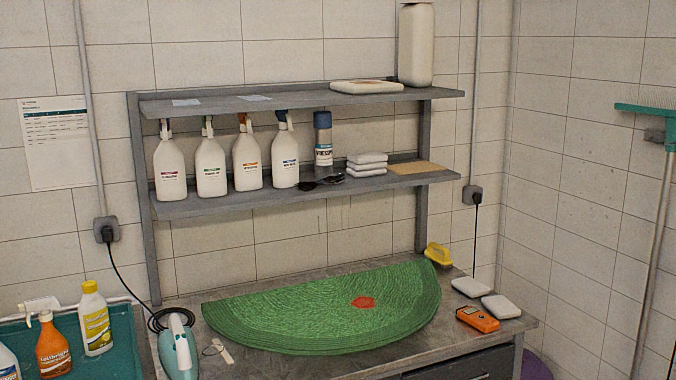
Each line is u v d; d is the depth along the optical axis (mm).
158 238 1910
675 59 1650
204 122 1665
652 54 1719
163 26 1742
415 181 1903
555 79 2110
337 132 2087
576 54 2000
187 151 1875
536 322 1781
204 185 1710
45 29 1609
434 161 2304
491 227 2529
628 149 1848
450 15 2158
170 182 1681
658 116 1728
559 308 2243
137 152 1754
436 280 2033
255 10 1847
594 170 1993
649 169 1783
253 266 2087
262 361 1582
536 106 2222
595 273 2047
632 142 1830
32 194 1709
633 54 1782
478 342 1694
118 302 1909
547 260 2274
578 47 1987
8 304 1761
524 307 2444
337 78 2031
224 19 1814
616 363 2003
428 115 2166
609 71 1878
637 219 1849
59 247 1783
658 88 1716
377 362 1570
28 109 1643
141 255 1901
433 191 2341
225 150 1928
